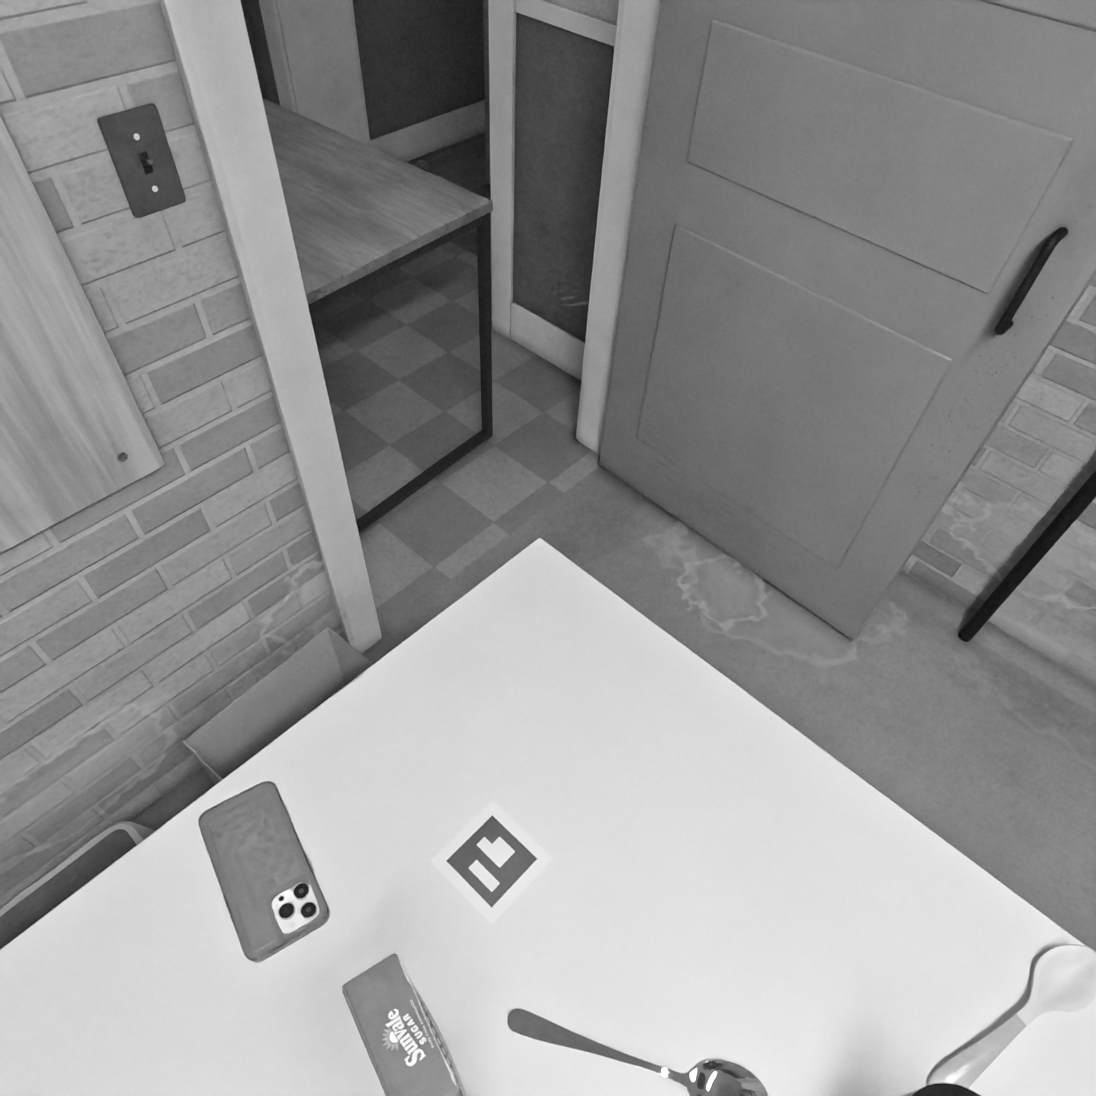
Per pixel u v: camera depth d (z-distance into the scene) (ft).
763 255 5.032
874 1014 2.084
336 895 2.215
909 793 5.604
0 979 2.037
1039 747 5.892
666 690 2.703
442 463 7.437
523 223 7.791
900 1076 1.995
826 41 4.062
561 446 7.815
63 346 3.050
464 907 2.212
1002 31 3.515
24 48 2.488
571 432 7.959
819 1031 2.052
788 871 2.320
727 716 2.648
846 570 6.023
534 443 7.825
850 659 6.330
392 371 8.467
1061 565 5.876
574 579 3.000
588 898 2.244
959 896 2.296
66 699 4.167
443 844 2.324
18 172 2.613
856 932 2.217
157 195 3.039
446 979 2.090
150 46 2.750
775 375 5.476
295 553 4.929
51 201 2.790
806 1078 1.983
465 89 11.898
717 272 5.348
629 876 2.290
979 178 3.891
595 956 2.145
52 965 2.064
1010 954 2.198
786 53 4.226
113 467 3.523
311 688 5.610
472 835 2.345
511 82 6.819
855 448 5.326
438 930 2.169
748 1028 2.049
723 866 2.321
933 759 5.787
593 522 7.170
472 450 7.716
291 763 2.464
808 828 2.408
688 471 6.704
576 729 2.591
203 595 4.515
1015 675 6.304
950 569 6.598
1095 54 3.330
